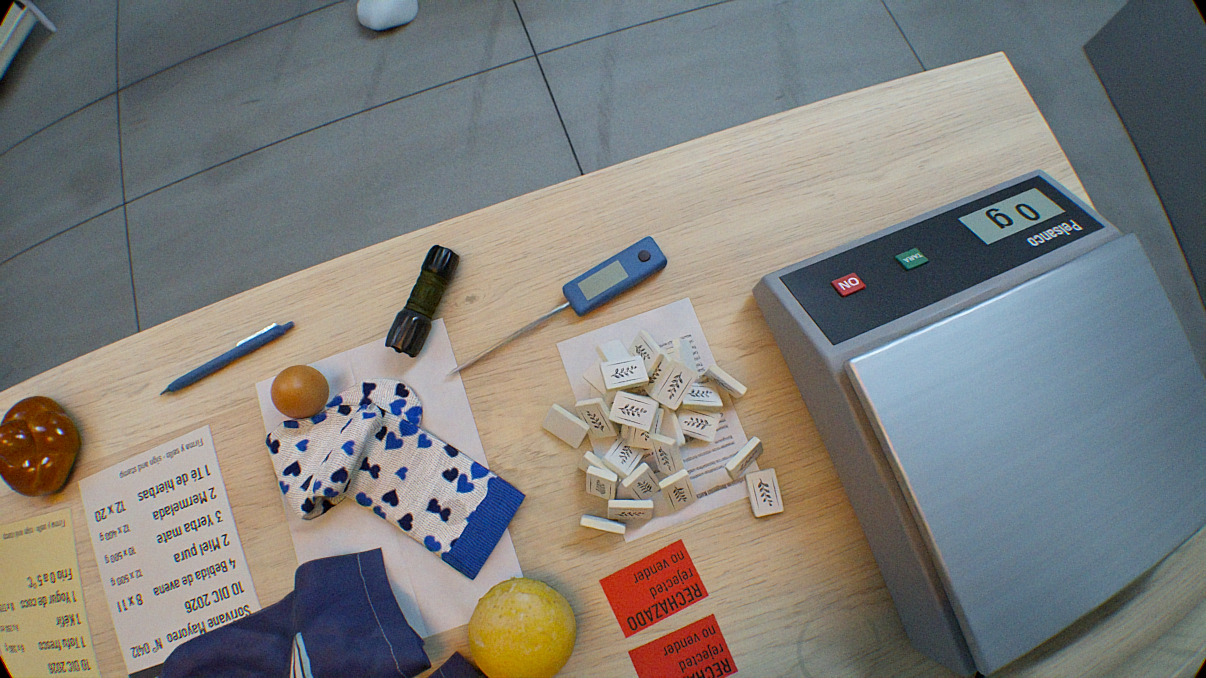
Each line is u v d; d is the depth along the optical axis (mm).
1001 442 386
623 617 459
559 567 468
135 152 1583
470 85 1618
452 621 458
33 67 1675
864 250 473
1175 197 1487
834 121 559
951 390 394
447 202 1538
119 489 479
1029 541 371
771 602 462
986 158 551
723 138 554
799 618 459
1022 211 470
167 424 493
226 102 1616
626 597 462
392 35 1660
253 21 1682
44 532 468
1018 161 551
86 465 484
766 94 1611
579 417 495
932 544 372
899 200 540
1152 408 390
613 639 456
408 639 422
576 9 1677
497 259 527
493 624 408
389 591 450
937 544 371
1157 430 387
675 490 458
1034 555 368
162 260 1505
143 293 1484
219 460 486
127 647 448
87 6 1725
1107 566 366
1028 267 435
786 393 500
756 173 546
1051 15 1696
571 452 489
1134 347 401
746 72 1627
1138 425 388
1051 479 380
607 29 1660
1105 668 443
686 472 455
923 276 447
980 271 440
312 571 429
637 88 1614
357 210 1533
